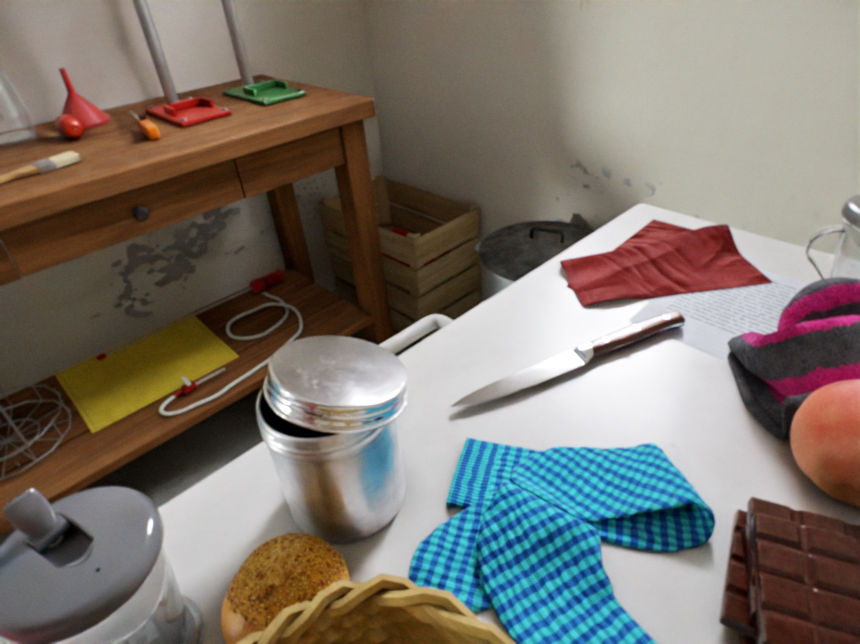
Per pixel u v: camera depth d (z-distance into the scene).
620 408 0.450
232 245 1.868
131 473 1.531
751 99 1.158
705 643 0.302
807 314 0.455
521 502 0.357
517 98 1.585
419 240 1.688
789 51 1.074
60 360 1.623
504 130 1.672
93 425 1.379
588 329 0.540
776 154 1.170
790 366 0.416
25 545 0.260
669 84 1.264
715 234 0.646
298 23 1.738
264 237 1.942
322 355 0.348
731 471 0.393
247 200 1.845
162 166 1.080
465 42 1.629
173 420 1.377
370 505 0.351
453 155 1.880
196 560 0.363
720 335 0.519
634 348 0.512
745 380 0.461
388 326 1.766
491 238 1.460
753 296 0.567
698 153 1.287
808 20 1.032
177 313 1.823
